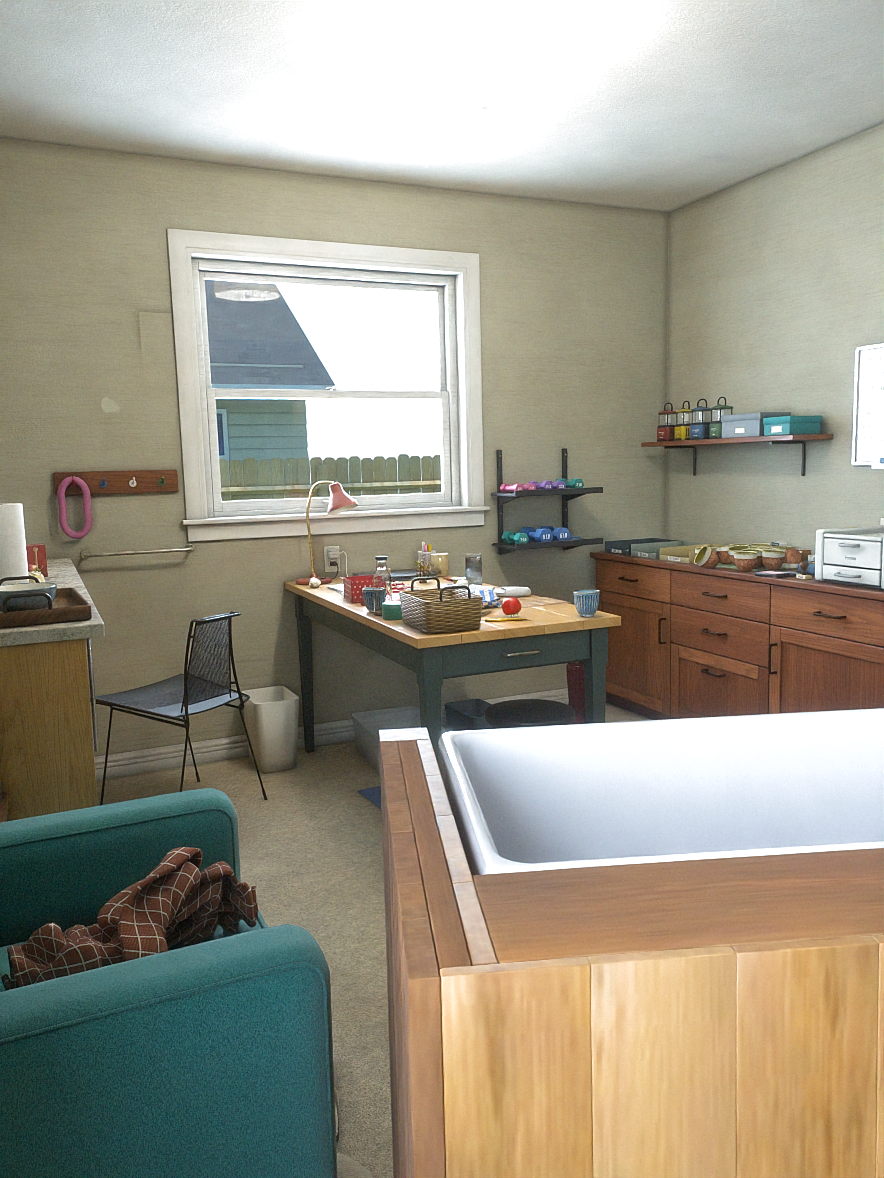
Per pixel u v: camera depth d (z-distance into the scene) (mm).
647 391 4679
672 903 790
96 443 3635
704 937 734
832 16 2629
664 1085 717
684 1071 717
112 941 1463
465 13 2533
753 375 4166
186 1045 1175
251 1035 1211
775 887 816
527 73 2481
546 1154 713
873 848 902
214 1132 1203
